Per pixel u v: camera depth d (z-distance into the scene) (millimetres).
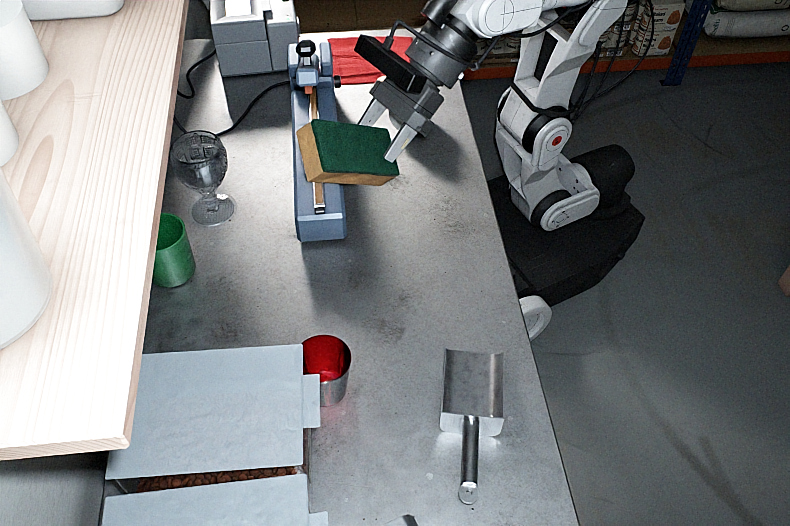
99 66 659
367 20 2432
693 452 1959
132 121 611
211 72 1528
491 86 2975
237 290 1161
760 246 2436
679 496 1880
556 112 1782
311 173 1023
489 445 997
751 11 2887
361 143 1065
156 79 648
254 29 1439
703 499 1876
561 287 2151
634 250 2417
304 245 1224
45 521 822
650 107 2902
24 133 599
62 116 614
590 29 1609
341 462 978
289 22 1444
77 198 552
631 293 2301
